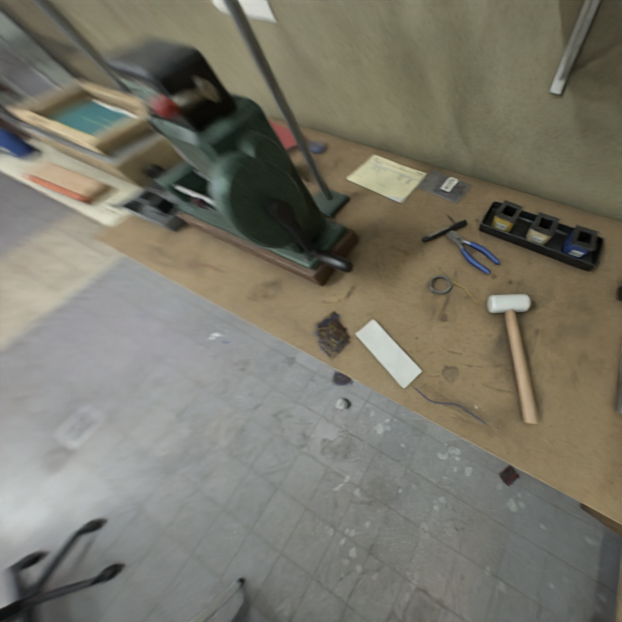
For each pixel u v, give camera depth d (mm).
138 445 1086
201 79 206
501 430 338
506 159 515
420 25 391
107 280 1491
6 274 1517
